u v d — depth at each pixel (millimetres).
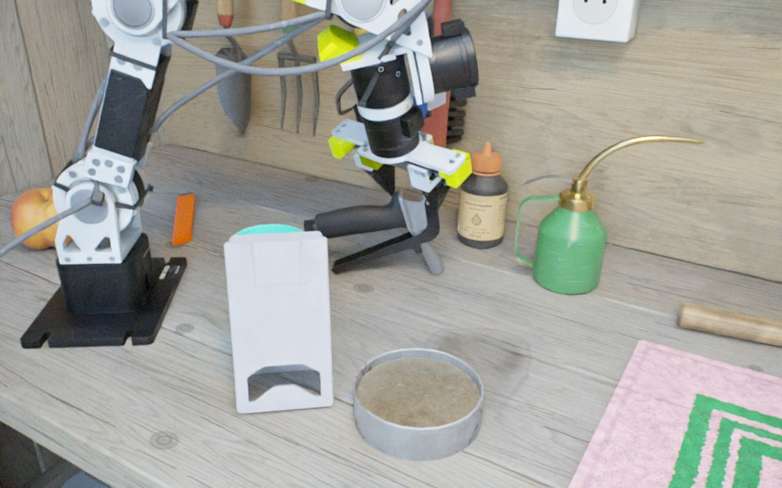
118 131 624
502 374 627
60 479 1250
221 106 1172
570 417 573
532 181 750
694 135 791
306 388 604
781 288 789
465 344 672
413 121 654
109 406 577
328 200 1021
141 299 709
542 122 881
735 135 768
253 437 545
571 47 827
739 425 561
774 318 727
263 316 549
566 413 578
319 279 549
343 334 685
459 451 533
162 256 840
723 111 766
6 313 712
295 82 1068
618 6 739
